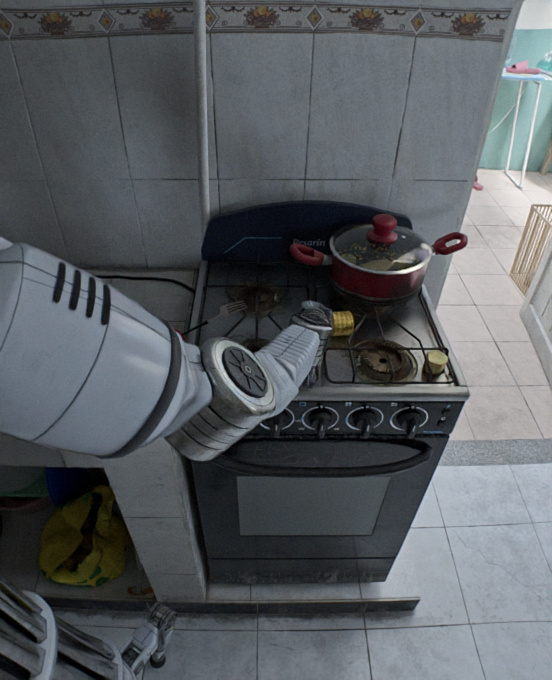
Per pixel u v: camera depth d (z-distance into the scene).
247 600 1.403
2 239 0.307
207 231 1.118
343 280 0.987
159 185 1.107
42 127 1.015
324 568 1.335
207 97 0.981
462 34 0.896
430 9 0.869
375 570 1.348
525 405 2.094
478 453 1.908
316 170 1.085
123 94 0.975
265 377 0.464
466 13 0.872
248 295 1.074
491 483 1.805
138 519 1.063
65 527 1.453
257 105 0.992
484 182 3.856
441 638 1.399
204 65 0.921
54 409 0.300
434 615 1.451
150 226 1.177
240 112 1.001
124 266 1.253
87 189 1.112
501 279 2.820
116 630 1.416
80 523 1.412
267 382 0.461
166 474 0.944
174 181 1.101
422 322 1.014
